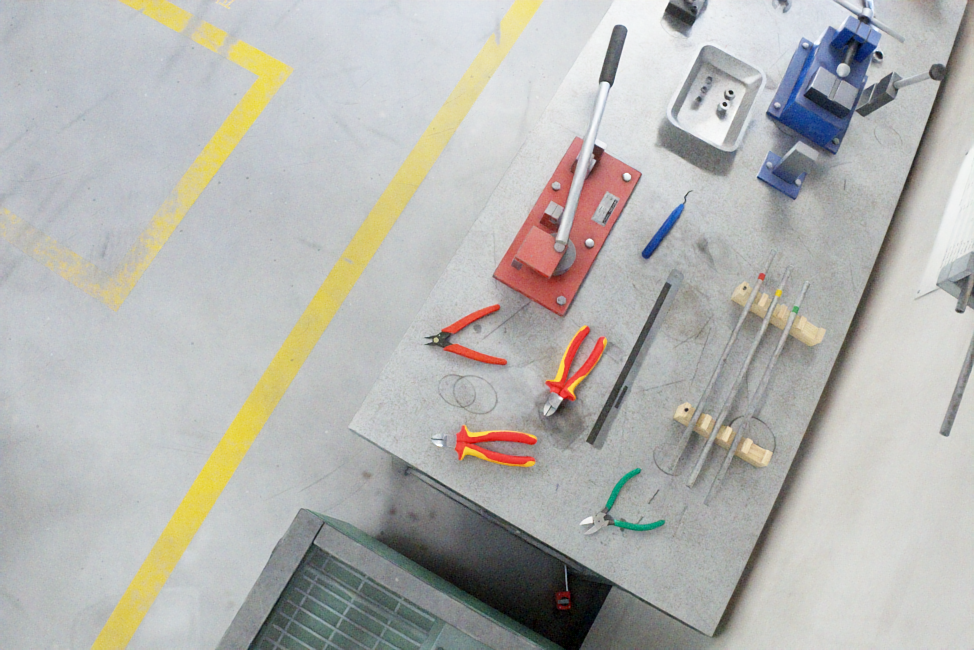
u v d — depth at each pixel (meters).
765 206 1.372
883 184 1.408
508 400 1.244
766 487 1.244
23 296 2.092
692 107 1.408
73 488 1.978
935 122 1.494
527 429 1.235
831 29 1.401
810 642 0.963
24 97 2.242
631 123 1.389
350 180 2.261
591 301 1.297
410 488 2.058
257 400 2.080
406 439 1.215
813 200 1.384
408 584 0.968
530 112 2.368
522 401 1.245
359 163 2.277
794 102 1.354
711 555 1.209
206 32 2.345
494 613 1.349
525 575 2.027
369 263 2.203
